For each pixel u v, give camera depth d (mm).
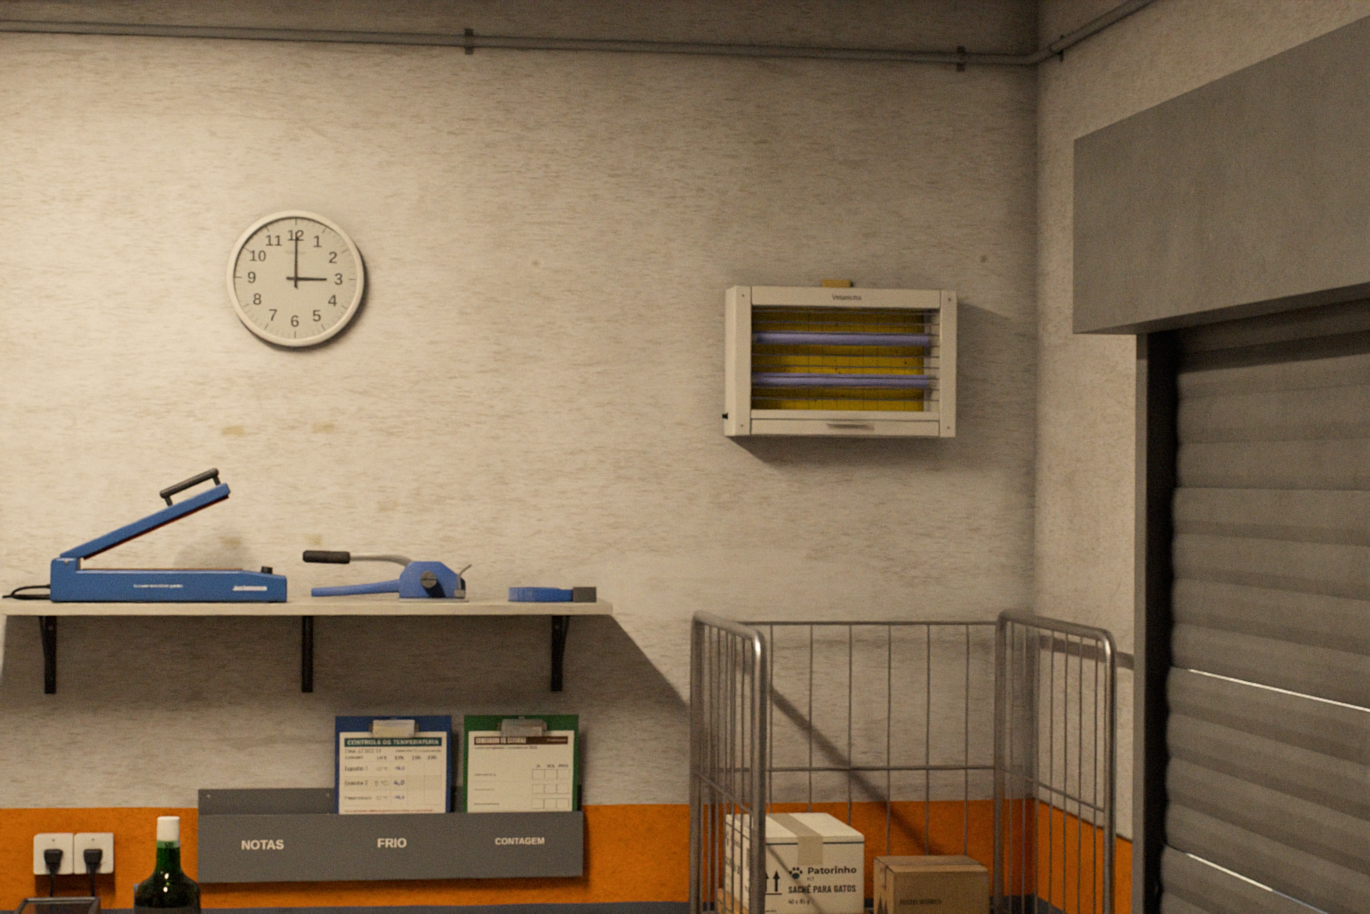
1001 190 5117
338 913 4899
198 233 4861
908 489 5084
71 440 4821
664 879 5002
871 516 5072
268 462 4881
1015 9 5123
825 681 5056
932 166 5095
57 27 4794
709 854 4786
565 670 4972
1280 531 3776
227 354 4869
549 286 4969
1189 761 4135
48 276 4815
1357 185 3103
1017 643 5120
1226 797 3954
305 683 4887
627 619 4992
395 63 4922
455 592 4766
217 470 4664
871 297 4961
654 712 5000
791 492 5046
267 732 4879
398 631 4920
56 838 4770
